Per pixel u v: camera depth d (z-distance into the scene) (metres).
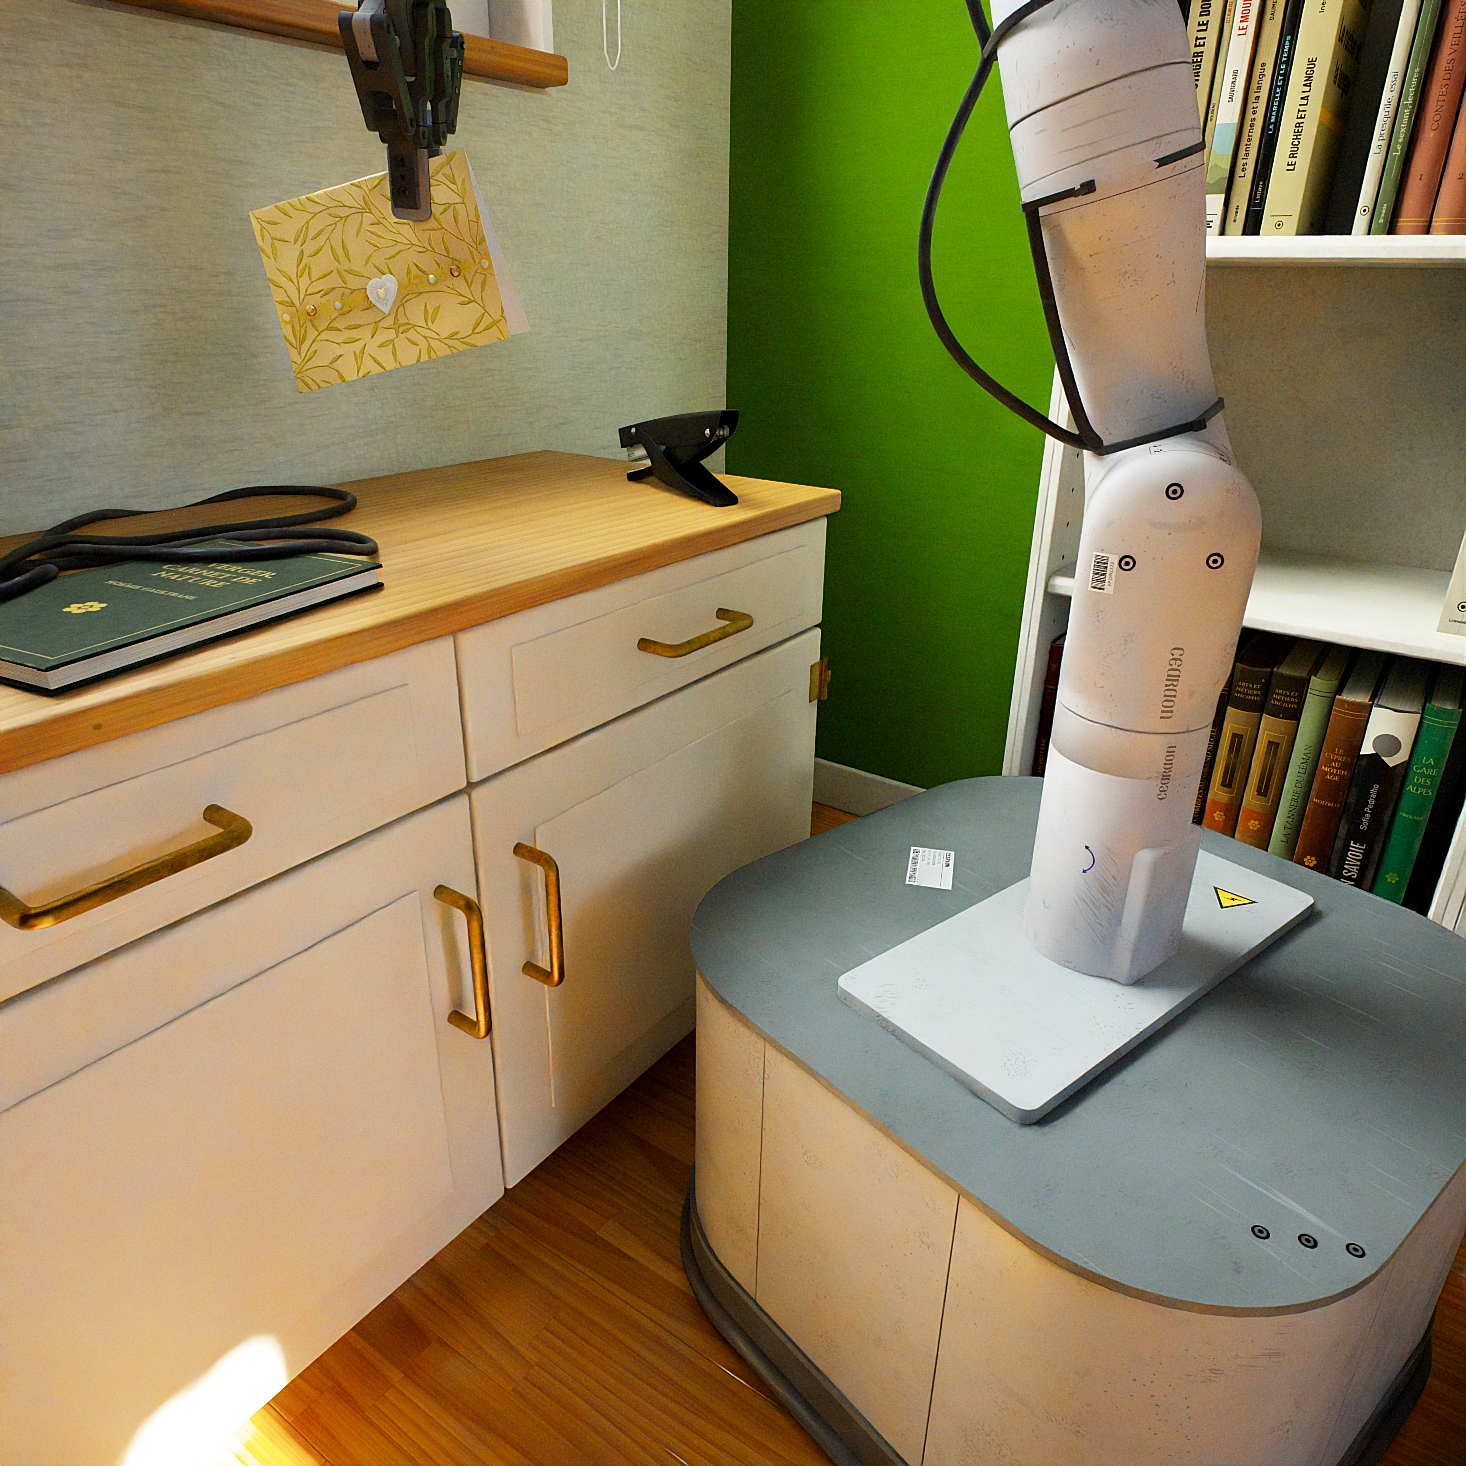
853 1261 0.632
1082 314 0.589
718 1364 0.761
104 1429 0.573
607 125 1.161
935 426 1.295
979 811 0.912
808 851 0.844
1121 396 0.614
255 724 0.548
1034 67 0.528
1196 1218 0.518
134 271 0.807
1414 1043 0.641
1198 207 0.547
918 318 1.265
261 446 0.924
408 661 0.620
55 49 0.732
